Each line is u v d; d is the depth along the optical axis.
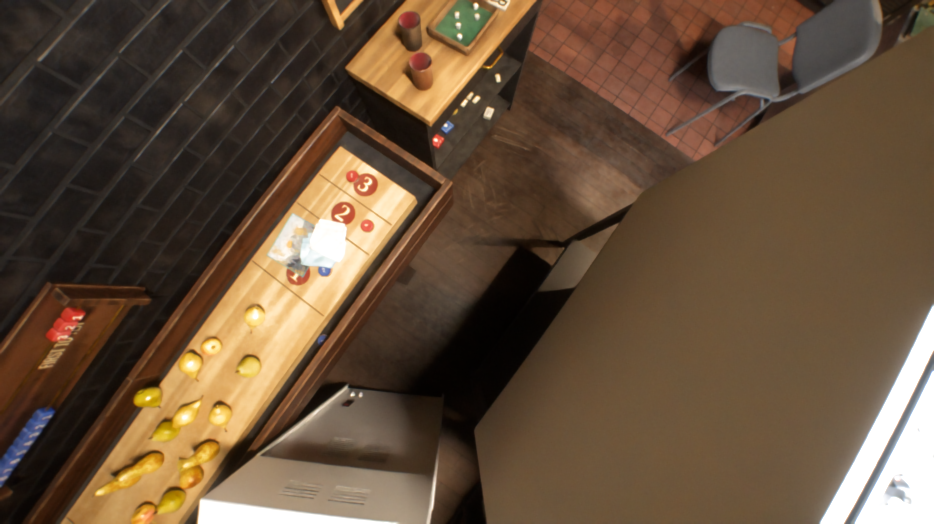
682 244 0.586
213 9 0.583
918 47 0.354
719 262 0.454
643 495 0.316
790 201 0.398
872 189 0.301
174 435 0.929
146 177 0.671
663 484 0.305
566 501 0.409
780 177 0.446
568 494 0.415
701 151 1.949
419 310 1.816
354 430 1.176
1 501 0.804
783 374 0.271
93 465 1.000
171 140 0.671
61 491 0.933
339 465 0.921
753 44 1.511
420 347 1.794
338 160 1.072
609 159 1.930
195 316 1.036
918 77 0.328
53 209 0.552
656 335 0.481
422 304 1.820
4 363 0.611
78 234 0.614
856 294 0.256
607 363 0.555
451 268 1.844
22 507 0.880
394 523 0.672
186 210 0.814
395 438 1.146
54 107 0.472
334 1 0.761
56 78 0.454
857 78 0.422
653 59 2.014
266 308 1.016
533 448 0.580
